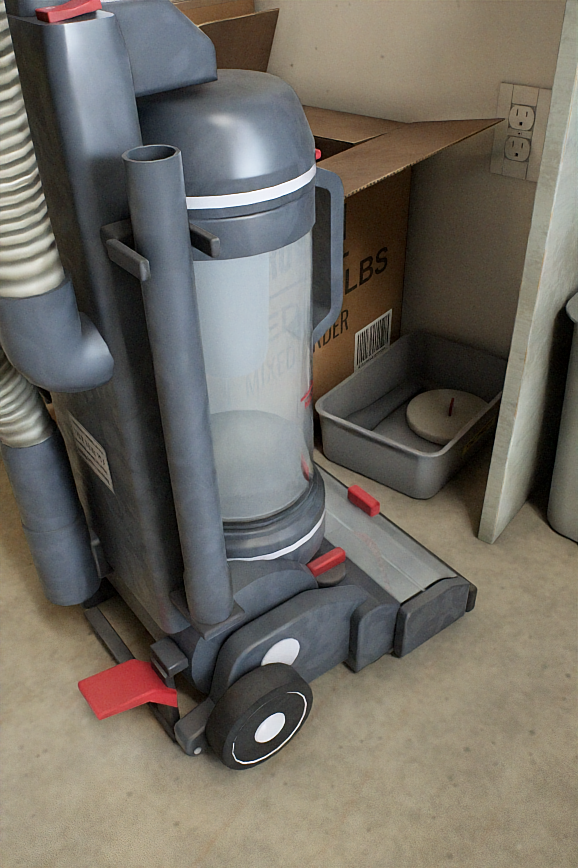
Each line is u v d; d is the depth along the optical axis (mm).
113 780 726
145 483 578
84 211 459
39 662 837
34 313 469
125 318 503
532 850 665
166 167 409
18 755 748
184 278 450
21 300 463
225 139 508
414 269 1201
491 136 1024
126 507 620
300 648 740
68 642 858
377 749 747
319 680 812
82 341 505
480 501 1031
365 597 774
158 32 476
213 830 686
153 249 434
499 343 1170
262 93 522
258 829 686
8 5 442
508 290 1118
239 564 712
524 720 768
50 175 473
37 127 460
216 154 510
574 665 818
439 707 782
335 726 768
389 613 784
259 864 661
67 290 480
